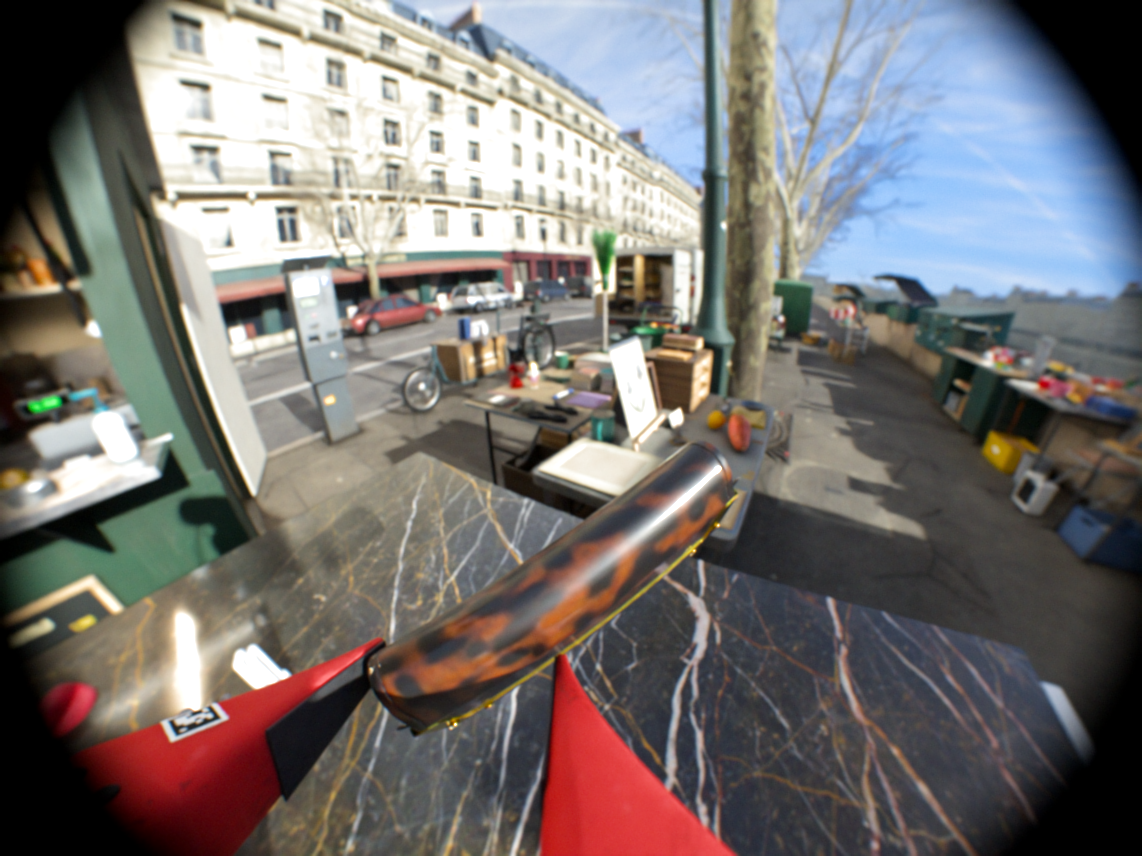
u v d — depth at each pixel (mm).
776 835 181
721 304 1985
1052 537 1214
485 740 278
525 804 222
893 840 154
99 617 526
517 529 613
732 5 1585
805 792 206
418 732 88
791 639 366
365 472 2372
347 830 182
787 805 200
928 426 2825
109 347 523
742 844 180
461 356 3413
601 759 58
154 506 659
